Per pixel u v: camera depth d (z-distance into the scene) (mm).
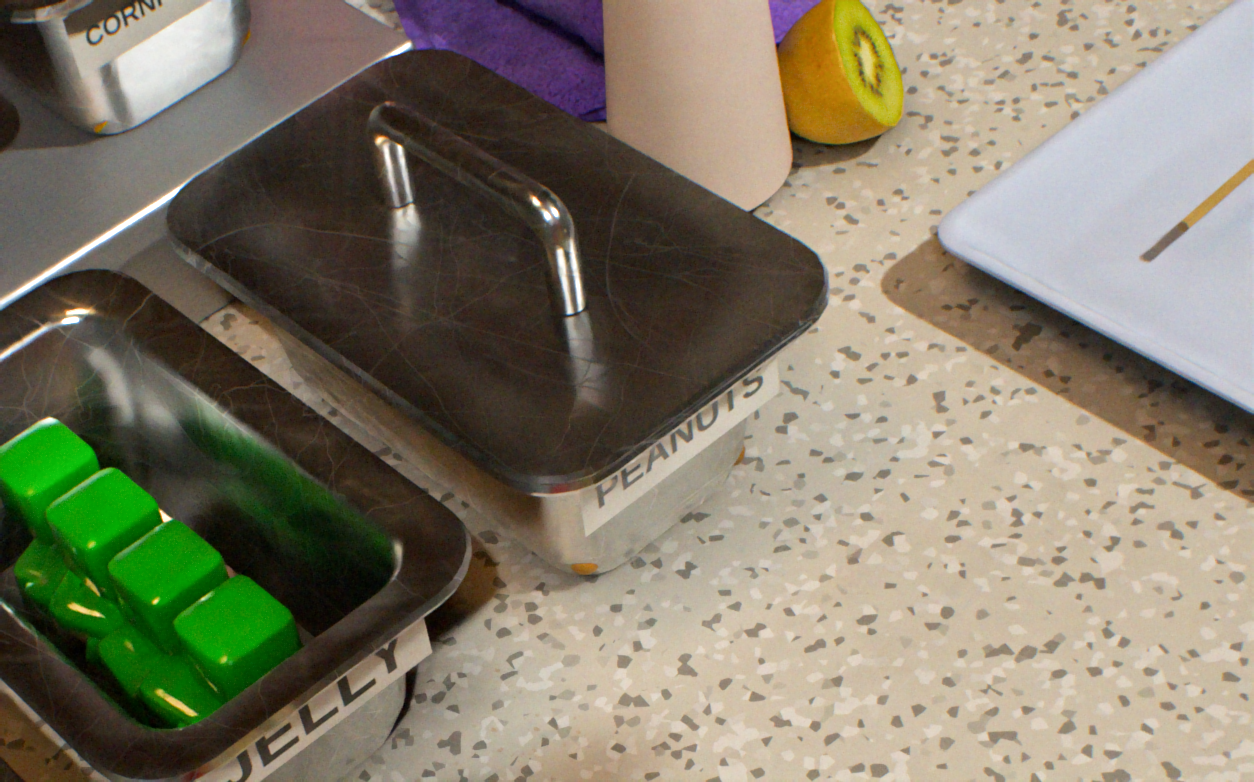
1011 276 646
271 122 704
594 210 623
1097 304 657
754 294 590
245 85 719
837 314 681
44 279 675
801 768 576
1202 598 590
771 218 713
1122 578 598
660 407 569
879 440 645
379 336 603
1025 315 667
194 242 641
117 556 589
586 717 598
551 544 614
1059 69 737
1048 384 648
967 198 671
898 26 766
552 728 597
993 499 623
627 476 592
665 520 625
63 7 646
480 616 626
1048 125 720
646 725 593
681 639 610
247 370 607
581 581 629
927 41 758
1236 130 697
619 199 623
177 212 651
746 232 606
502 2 789
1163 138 694
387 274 623
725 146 690
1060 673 582
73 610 618
